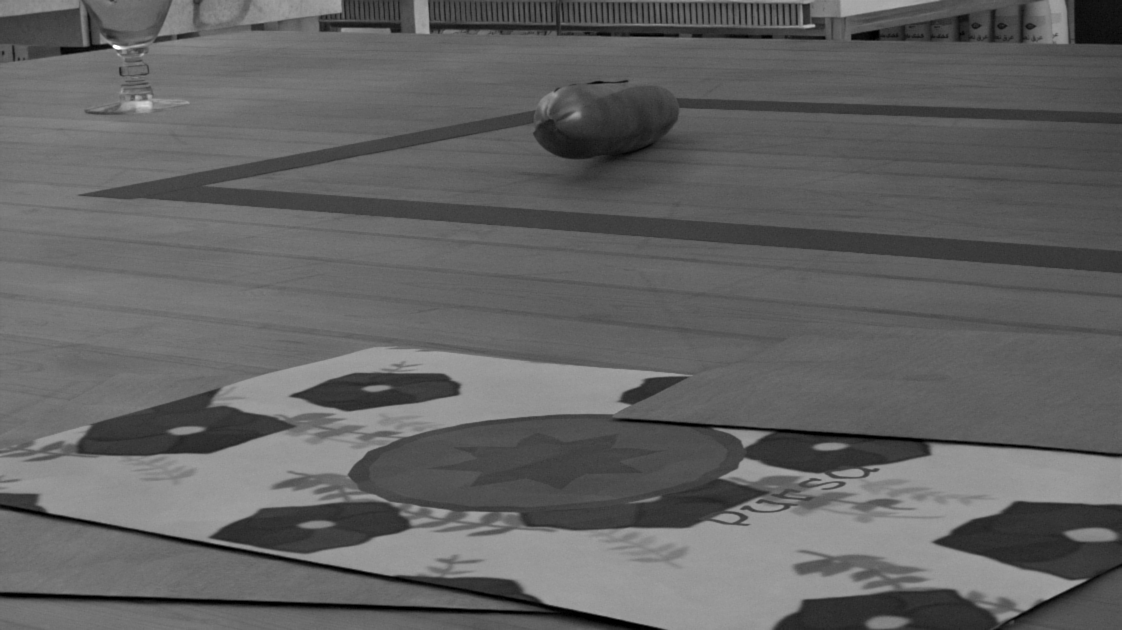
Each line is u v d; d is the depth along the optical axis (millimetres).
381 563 586
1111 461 643
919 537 585
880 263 941
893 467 647
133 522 633
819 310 861
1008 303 856
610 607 546
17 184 1285
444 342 843
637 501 629
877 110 1390
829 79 1556
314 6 3685
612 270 957
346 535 612
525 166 1249
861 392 723
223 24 3558
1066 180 1112
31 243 1096
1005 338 794
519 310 890
